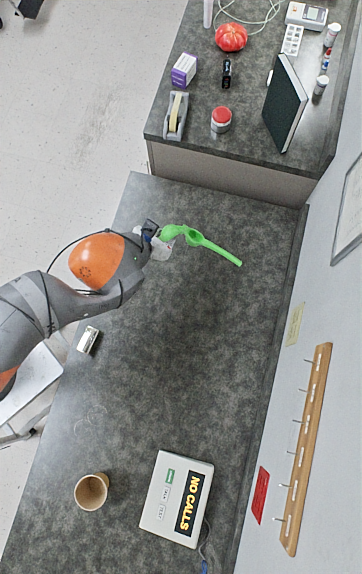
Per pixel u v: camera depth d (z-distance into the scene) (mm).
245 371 1227
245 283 1298
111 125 2311
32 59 2436
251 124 1255
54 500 1136
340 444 589
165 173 1462
